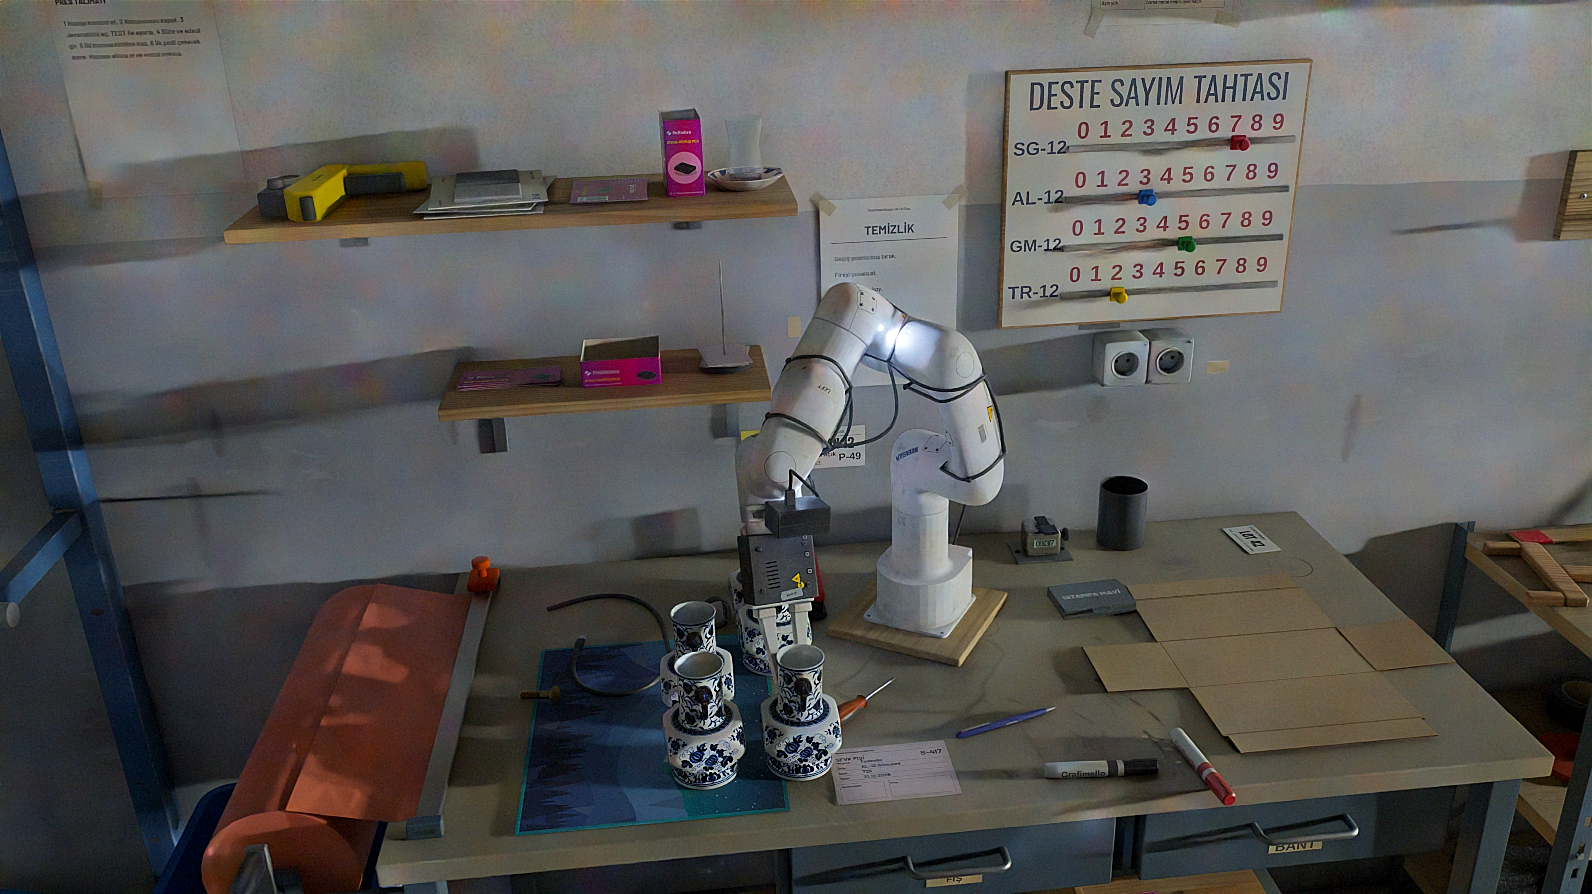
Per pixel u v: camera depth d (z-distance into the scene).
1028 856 1.591
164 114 1.763
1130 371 2.022
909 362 1.608
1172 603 1.909
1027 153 1.902
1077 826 1.581
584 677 1.770
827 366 1.568
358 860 1.521
